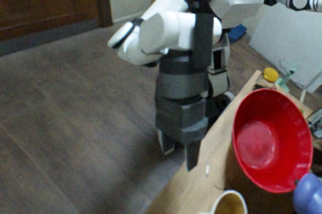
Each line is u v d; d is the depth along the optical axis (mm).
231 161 547
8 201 793
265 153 602
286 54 2123
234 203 447
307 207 388
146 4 1922
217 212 445
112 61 1456
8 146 907
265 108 666
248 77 1958
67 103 1134
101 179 957
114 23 1712
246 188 512
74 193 885
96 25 1584
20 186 834
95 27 1587
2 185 816
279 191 423
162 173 1077
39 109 1058
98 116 1152
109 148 1061
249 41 2467
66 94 1166
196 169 496
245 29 2510
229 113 662
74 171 938
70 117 1090
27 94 1086
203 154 530
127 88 1351
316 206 382
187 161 301
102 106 1201
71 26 1414
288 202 530
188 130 290
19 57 1208
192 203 442
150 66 476
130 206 930
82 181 924
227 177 513
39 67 1214
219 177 505
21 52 1235
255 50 2373
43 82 1162
